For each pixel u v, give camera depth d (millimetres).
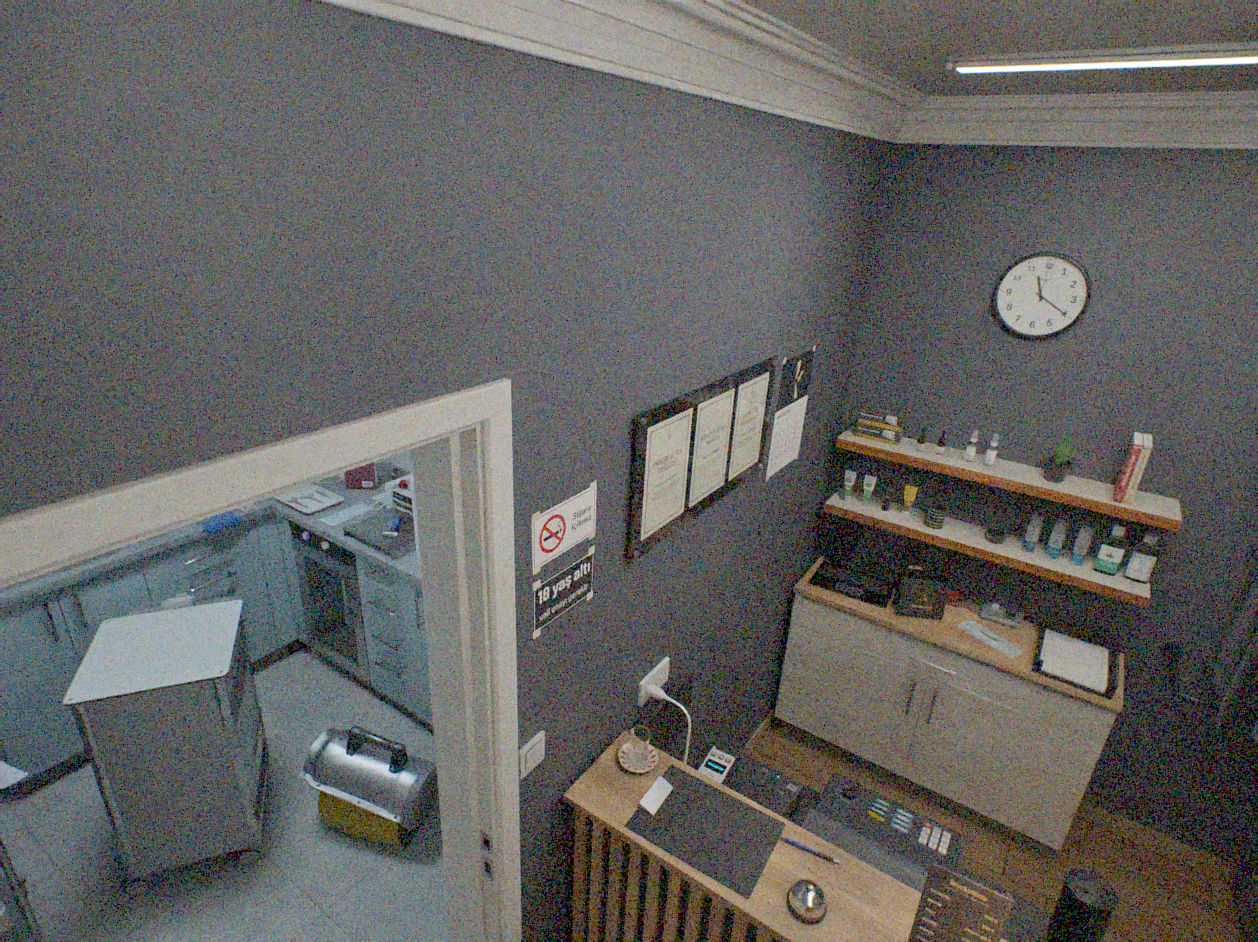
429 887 2525
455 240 1015
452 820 1578
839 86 1912
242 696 2527
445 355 1056
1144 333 2351
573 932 1949
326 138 818
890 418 2779
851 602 2891
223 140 729
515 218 1103
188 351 754
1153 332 2336
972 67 1633
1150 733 2724
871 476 2921
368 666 3283
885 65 1826
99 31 625
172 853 2432
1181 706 2634
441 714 1463
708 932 1612
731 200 1679
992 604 2834
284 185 792
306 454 887
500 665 1362
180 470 774
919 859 1690
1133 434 2424
